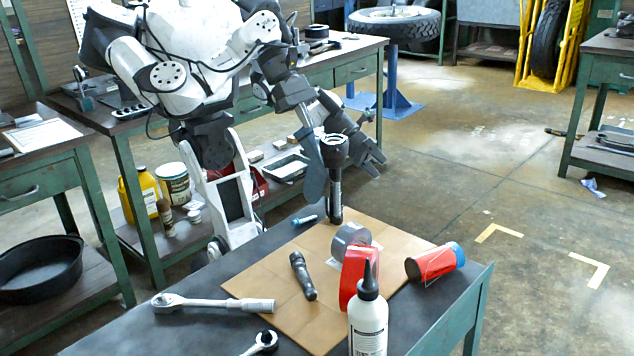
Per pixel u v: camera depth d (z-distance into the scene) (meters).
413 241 1.115
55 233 2.801
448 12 5.798
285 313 0.928
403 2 5.515
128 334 0.906
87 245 2.396
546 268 2.299
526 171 3.179
